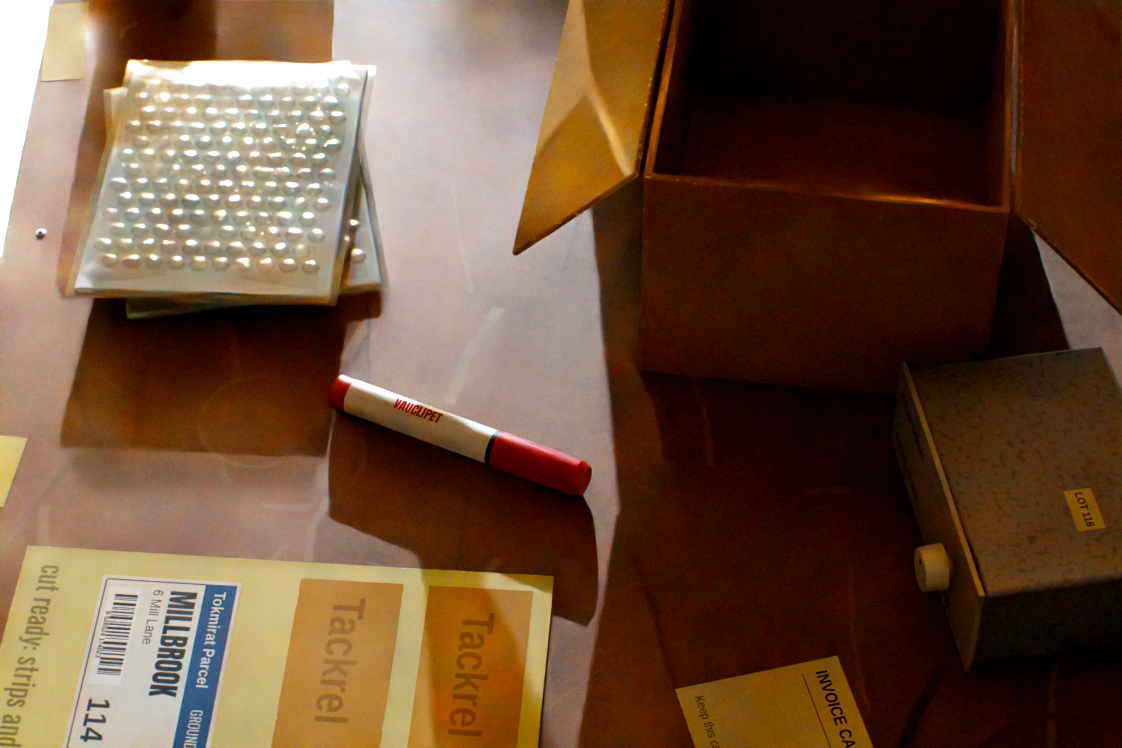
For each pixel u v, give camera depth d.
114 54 1.475
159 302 1.328
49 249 1.363
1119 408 1.204
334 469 1.255
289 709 1.153
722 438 1.268
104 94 1.451
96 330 1.321
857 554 1.217
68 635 1.182
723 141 1.413
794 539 1.223
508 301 1.334
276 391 1.291
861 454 1.260
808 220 1.210
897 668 1.170
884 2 1.381
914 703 1.157
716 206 1.212
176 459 1.260
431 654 1.174
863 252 1.219
